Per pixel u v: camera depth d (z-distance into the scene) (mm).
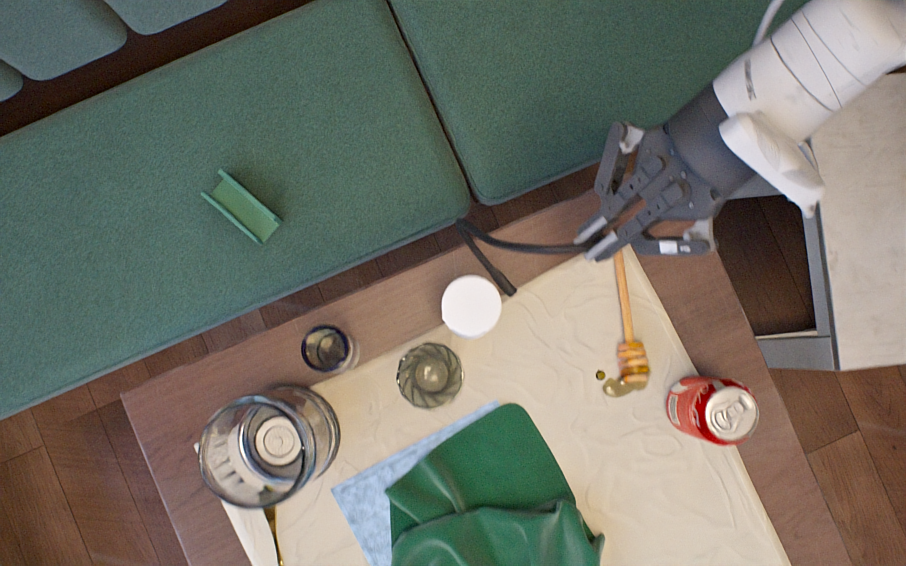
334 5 1182
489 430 849
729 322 864
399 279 866
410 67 1187
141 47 1284
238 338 1610
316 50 1177
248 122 1170
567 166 1179
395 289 866
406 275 867
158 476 853
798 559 849
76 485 1591
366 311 864
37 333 1150
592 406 857
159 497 1590
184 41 1325
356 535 844
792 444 856
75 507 1588
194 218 1161
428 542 817
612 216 662
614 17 1181
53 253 1157
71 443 1596
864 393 1606
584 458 854
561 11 1181
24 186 1163
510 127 1170
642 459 854
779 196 1631
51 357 1148
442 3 1182
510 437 849
